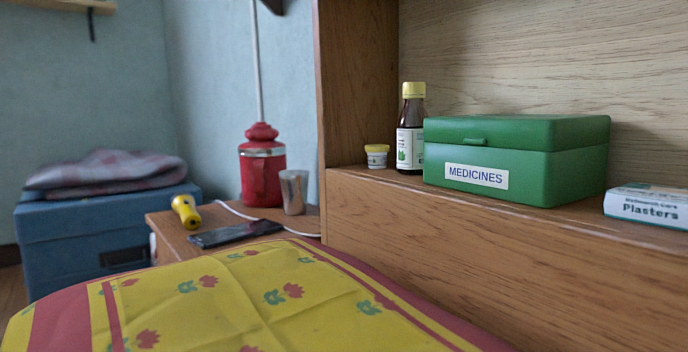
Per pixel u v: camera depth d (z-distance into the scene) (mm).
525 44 530
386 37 708
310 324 318
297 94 1092
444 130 487
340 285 370
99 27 2116
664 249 292
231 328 317
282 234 781
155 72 2285
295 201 899
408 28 700
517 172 414
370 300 347
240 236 751
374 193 564
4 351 365
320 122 664
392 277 553
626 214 355
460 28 611
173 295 357
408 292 382
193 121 2009
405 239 521
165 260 879
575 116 424
